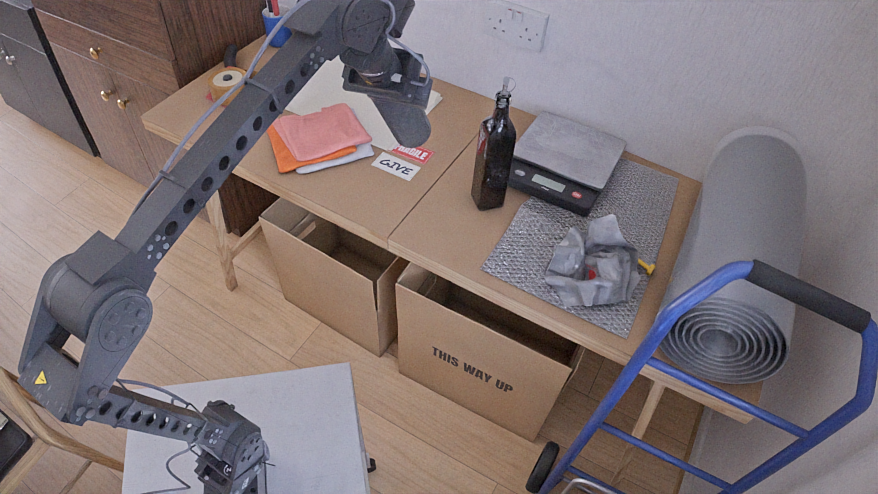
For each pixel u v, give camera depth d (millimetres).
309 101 1358
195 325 1767
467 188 1190
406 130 894
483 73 1408
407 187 1182
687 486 1449
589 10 1150
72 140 2166
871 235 1028
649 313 1007
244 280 1895
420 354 1540
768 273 673
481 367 1416
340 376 1014
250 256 1963
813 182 1131
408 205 1148
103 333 427
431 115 1349
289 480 885
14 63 1979
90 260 442
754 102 1091
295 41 567
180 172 497
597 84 1262
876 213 1043
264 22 1470
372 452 1540
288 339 1758
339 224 1149
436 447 1561
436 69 1476
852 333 940
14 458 1016
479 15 1297
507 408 1505
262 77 546
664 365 836
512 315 1771
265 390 986
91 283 426
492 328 1820
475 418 1624
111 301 424
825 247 1215
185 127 1277
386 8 642
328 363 1712
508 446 1573
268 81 542
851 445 769
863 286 975
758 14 971
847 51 922
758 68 1040
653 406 1051
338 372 1019
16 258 1887
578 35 1203
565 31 1213
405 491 1474
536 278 1045
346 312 1640
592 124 1343
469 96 1409
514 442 1582
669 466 1549
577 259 1013
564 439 1594
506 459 1548
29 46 1794
